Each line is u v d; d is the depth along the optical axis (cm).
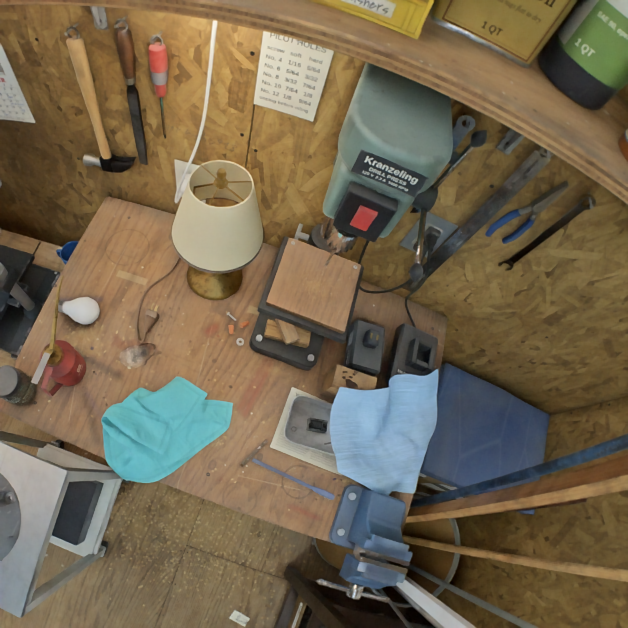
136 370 78.8
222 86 51.2
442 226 60.4
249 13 24.3
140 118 60.4
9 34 48.7
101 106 62.0
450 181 51.2
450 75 22.9
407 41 23.8
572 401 91.2
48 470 79.6
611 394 78.1
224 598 148.3
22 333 104.8
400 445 75.3
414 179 30.4
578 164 23.3
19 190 100.1
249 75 47.8
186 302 82.9
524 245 53.4
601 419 82.3
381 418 73.9
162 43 44.6
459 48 24.4
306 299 61.4
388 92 30.9
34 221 116.6
